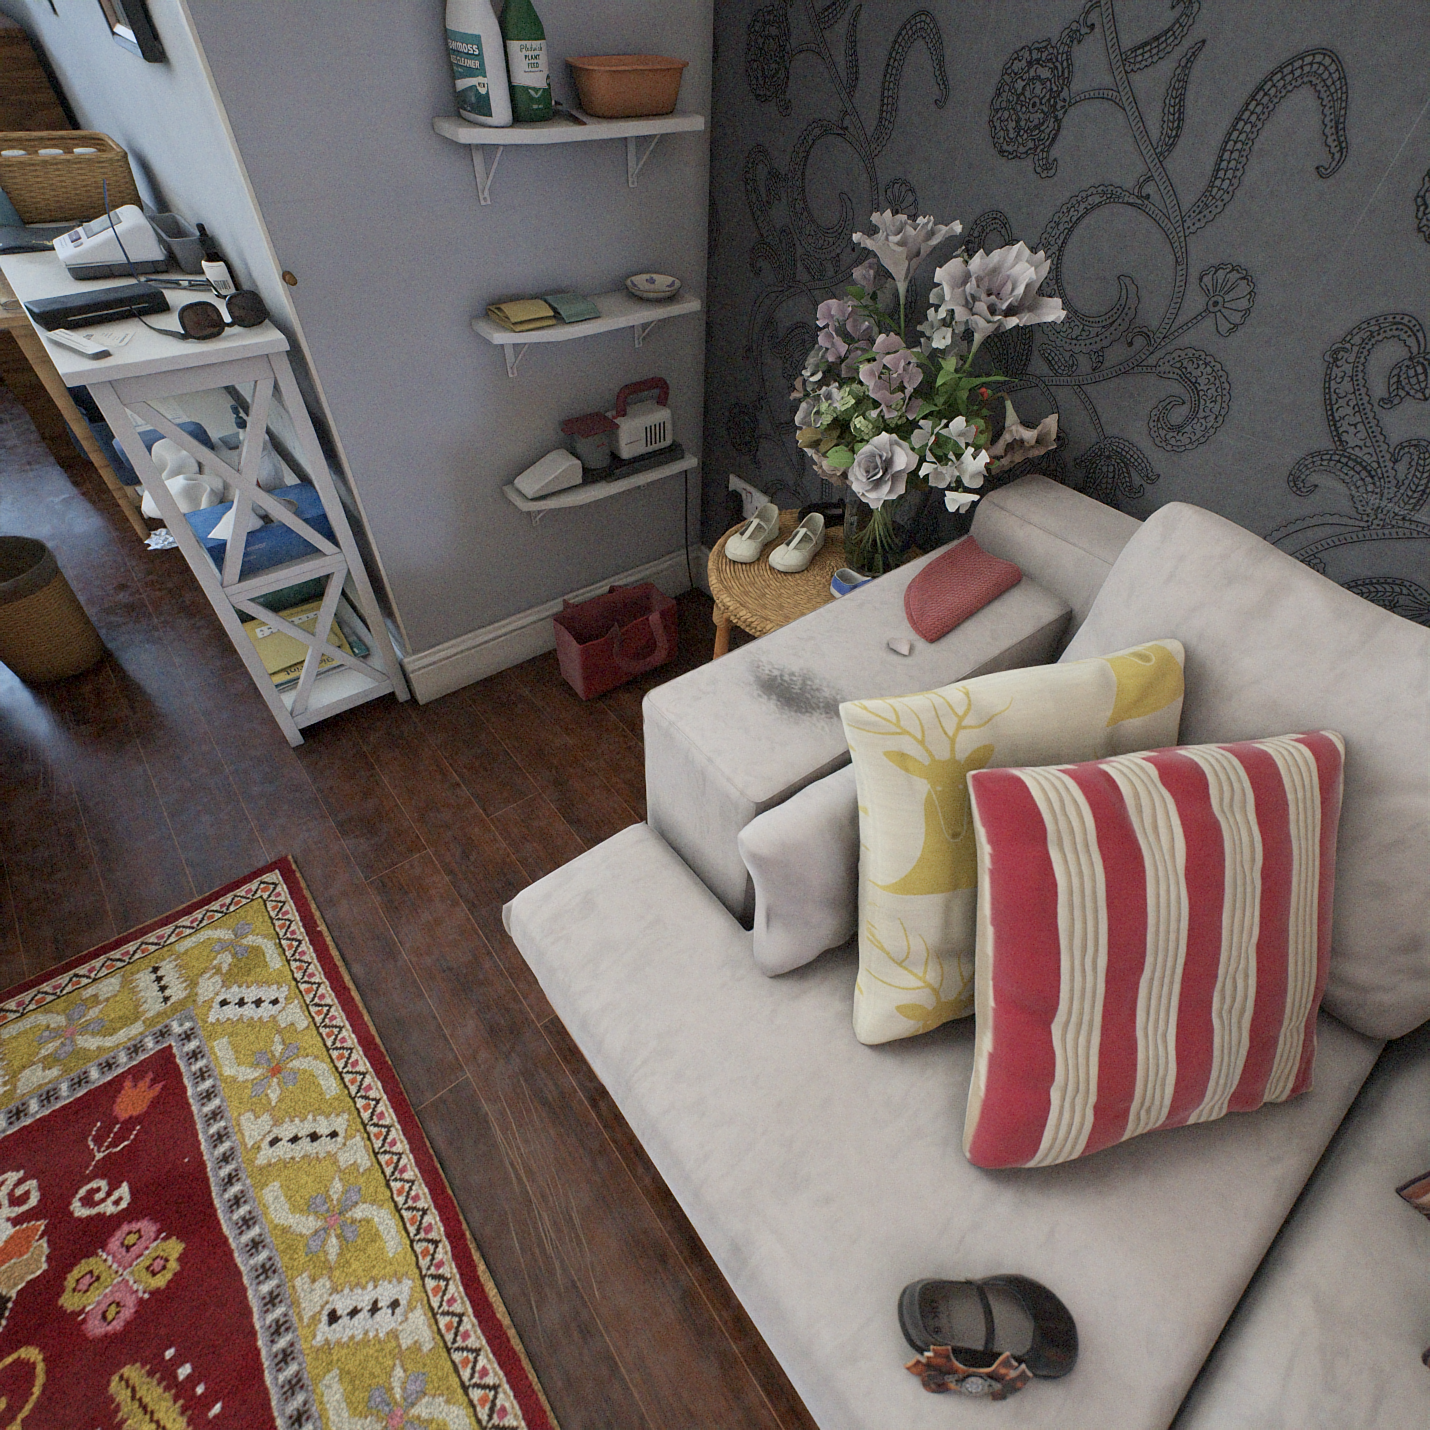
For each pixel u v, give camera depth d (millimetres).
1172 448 1062
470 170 1260
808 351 1507
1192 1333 675
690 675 947
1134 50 920
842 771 845
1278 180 867
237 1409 954
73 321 1197
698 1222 762
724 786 839
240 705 1789
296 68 1067
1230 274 934
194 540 1338
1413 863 749
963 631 1017
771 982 865
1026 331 1152
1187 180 929
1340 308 871
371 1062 1234
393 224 1236
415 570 1616
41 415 2391
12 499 2349
